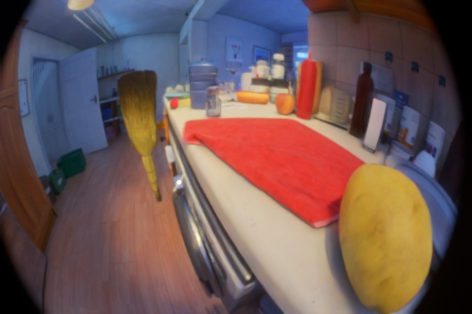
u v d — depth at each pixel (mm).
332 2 245
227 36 2368
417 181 69
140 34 2462
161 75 3238
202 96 425
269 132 258
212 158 175
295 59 2975
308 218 86
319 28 397
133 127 894
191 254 313
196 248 316
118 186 1351
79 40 1222
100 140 2133
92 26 1103
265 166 144
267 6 1651
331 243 68
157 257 756
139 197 1259
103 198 1133
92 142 2010
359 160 165
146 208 1148
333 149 200
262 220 96
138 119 889
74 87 1397
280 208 105
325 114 516
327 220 82
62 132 1618
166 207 1196
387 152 192
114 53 2311
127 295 437
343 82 398
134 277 571
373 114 177
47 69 828
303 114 382
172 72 3352
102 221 883
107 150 2161
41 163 704
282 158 158
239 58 2703
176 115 384
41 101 962
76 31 888
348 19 257
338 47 359
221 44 2413
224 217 117
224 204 116
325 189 116
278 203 110
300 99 377
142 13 1530
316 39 436
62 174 1062
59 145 1625
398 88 180
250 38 2618
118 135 2892
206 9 1588
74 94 1445
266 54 2956
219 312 477
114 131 2902
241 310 488
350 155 181
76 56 1176
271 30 2742
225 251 135
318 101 486
